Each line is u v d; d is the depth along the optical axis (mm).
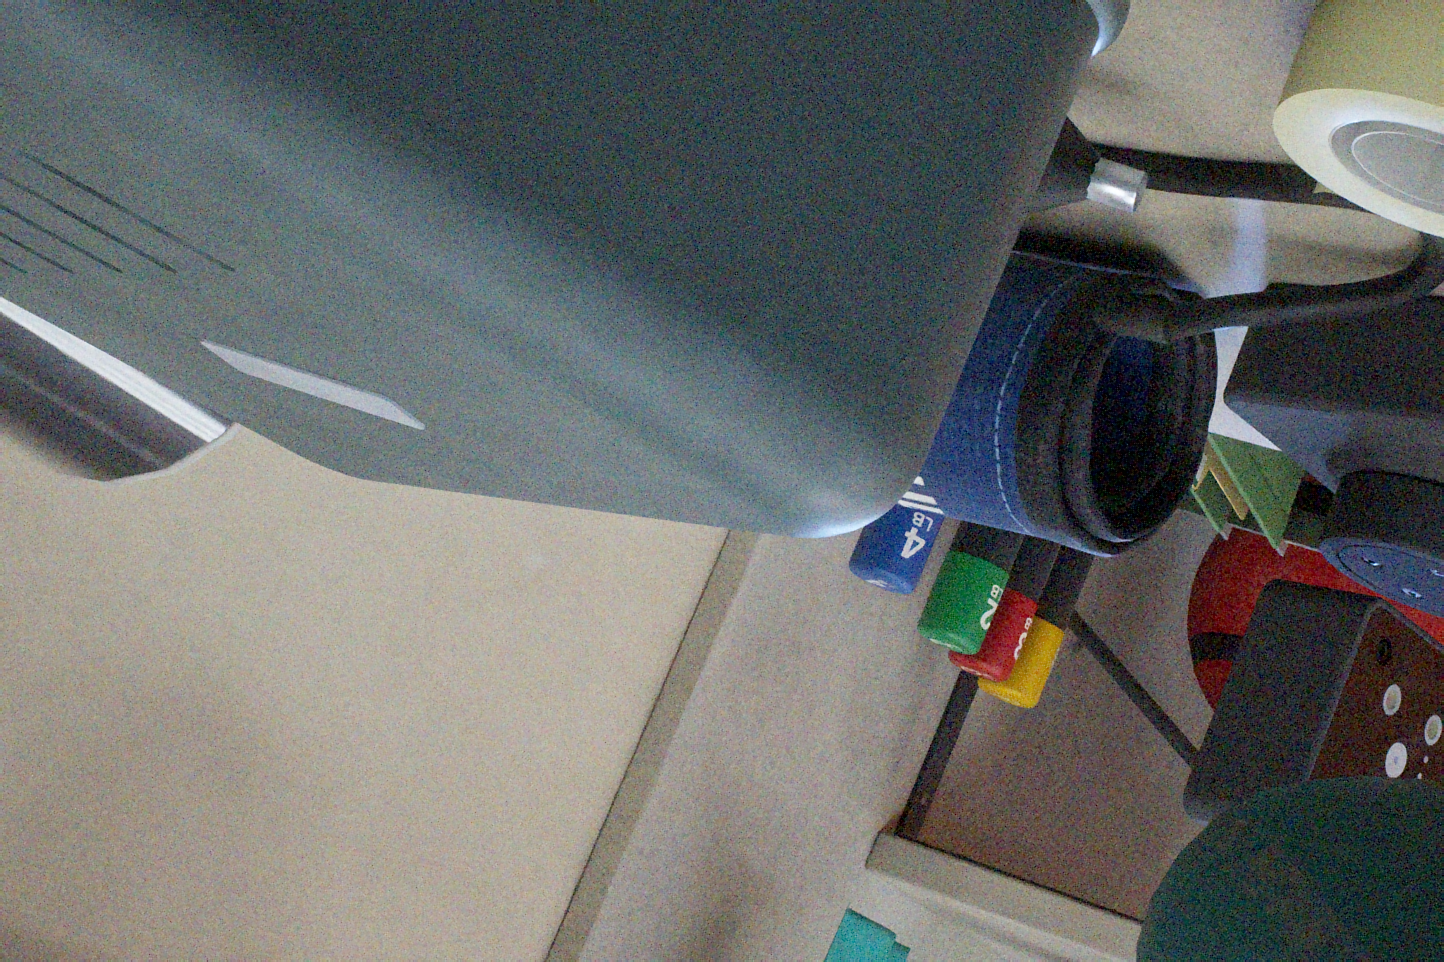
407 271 314
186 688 1101
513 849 1338
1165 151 559
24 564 1005
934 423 354
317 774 1189
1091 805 1920
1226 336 652
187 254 343
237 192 305
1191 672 2022
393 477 444
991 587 1493
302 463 1127
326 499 1146
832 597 1509
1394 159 478
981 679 1583
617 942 1408
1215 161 553
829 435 340
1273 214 567
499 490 415
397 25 304
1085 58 364
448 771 1274
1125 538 617
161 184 312
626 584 1363
